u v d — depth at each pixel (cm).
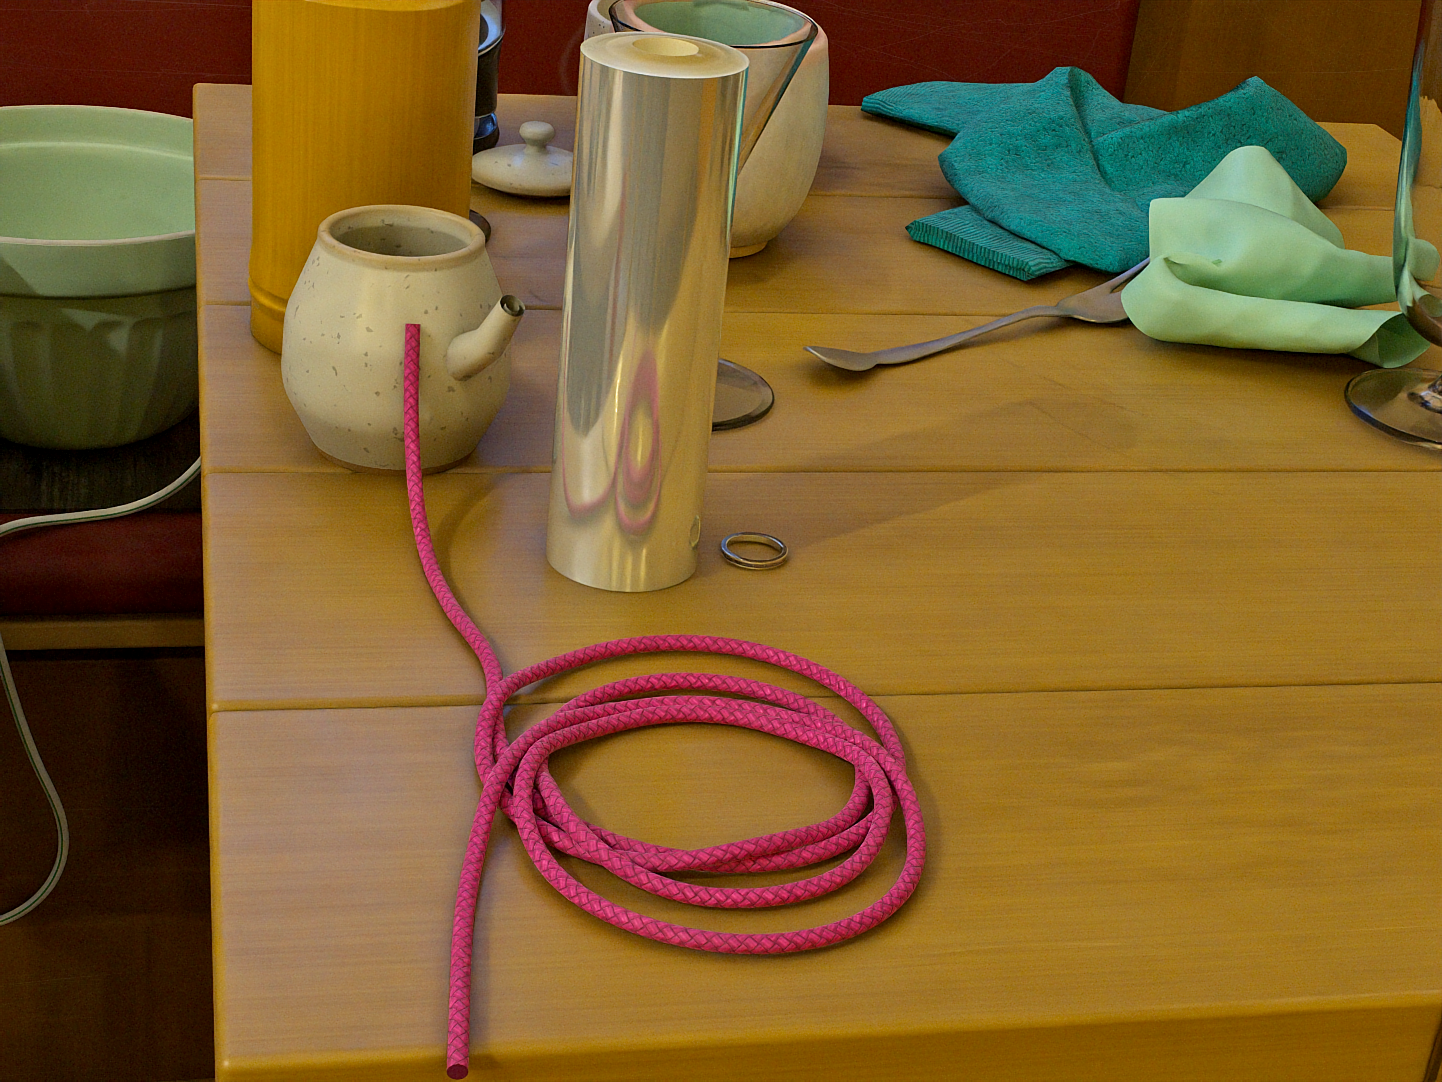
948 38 158.9
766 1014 49.8
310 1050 47.4
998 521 73.0
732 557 68.5
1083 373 85.0
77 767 128.5
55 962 134.0
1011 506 74.1
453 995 48.6
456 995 48.6
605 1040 48.6
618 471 64.7
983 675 64.0
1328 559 72.8
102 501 125.0
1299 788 60.2
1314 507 76.3
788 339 85.3
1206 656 66.3
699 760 58.7
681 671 62.7
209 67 149.4
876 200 101.0
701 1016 49.5
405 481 71.6
